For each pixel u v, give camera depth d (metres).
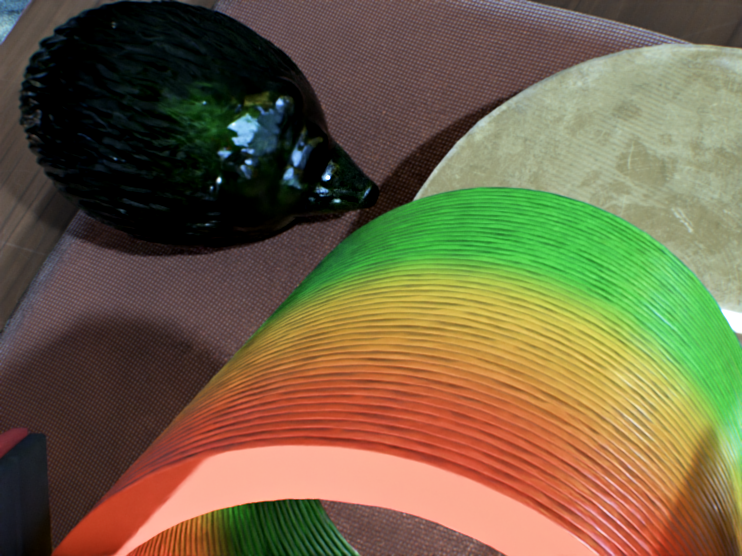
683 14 0.416
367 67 0.449
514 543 0.127
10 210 0.482
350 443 0.129
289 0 0.471
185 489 0.134
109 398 0.437
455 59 0.438
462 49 0.438
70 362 0.447
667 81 0.375
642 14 0.421
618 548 0.129
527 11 0.435
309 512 0.222
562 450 0.137
